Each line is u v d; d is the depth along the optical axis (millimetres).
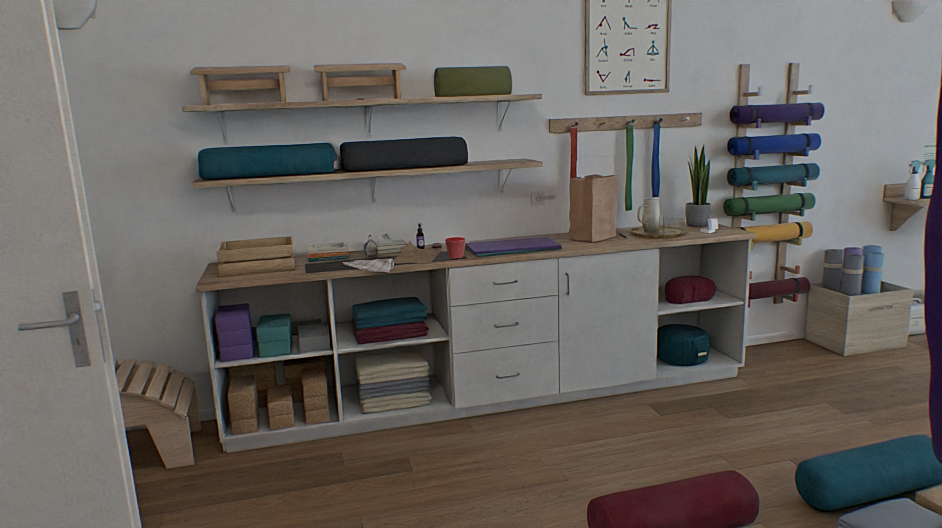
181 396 3398
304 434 3518
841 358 4357
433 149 3531
